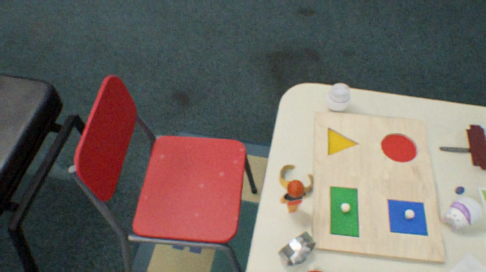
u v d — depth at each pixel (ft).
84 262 4.213
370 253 2.391
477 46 5.769
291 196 2.409
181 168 3.634
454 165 2.745
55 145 3.546
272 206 2.615
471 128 2.868
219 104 5.316
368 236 2.448
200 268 4.127
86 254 4.259
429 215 2.511
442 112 2.991
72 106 5.363
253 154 4.857
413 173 2.675
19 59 5.871
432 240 2.424
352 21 6.126
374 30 6.006
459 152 2.800
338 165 2.723
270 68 5.643
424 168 2.693
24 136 3.268
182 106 5.314
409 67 5.584
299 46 5.864
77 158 2.674
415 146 2.814
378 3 6.338
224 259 4.171
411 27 6.020
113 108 3.120
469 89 5.342
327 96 2.960
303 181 2.709
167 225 3.330
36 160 4.916
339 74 5.548
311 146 2.859
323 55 5.753
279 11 6.296
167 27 6.163
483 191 2.625
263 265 2.409
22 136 3.262
